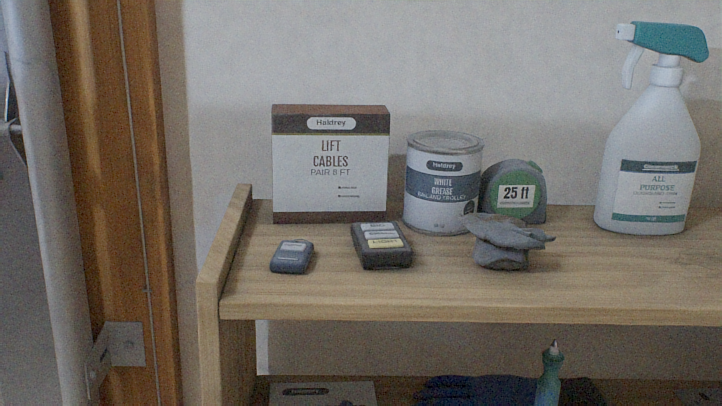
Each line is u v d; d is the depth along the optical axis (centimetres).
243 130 87.1
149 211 86.5
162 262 89.1
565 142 89.0
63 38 78.8
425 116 87.2
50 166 73.9
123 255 88.6
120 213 86.5
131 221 86.9
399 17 82.8
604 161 79.6
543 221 81.3
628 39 73.7
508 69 85.4
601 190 80.3
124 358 93.7
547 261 72.0
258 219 80.2
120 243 88.0
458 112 87.1
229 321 69.2
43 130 72.4
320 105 78.4
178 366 97.2
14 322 85.6
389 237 70.4
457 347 99.4
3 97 75.5
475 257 69.6
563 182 90.9
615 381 97.2
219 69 84.3
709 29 84.5
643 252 75.0
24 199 79.9
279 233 76.6
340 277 67.1
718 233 80.7
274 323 97.1
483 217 72.3
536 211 80.6
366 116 75.5
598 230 80.4
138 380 95.3
